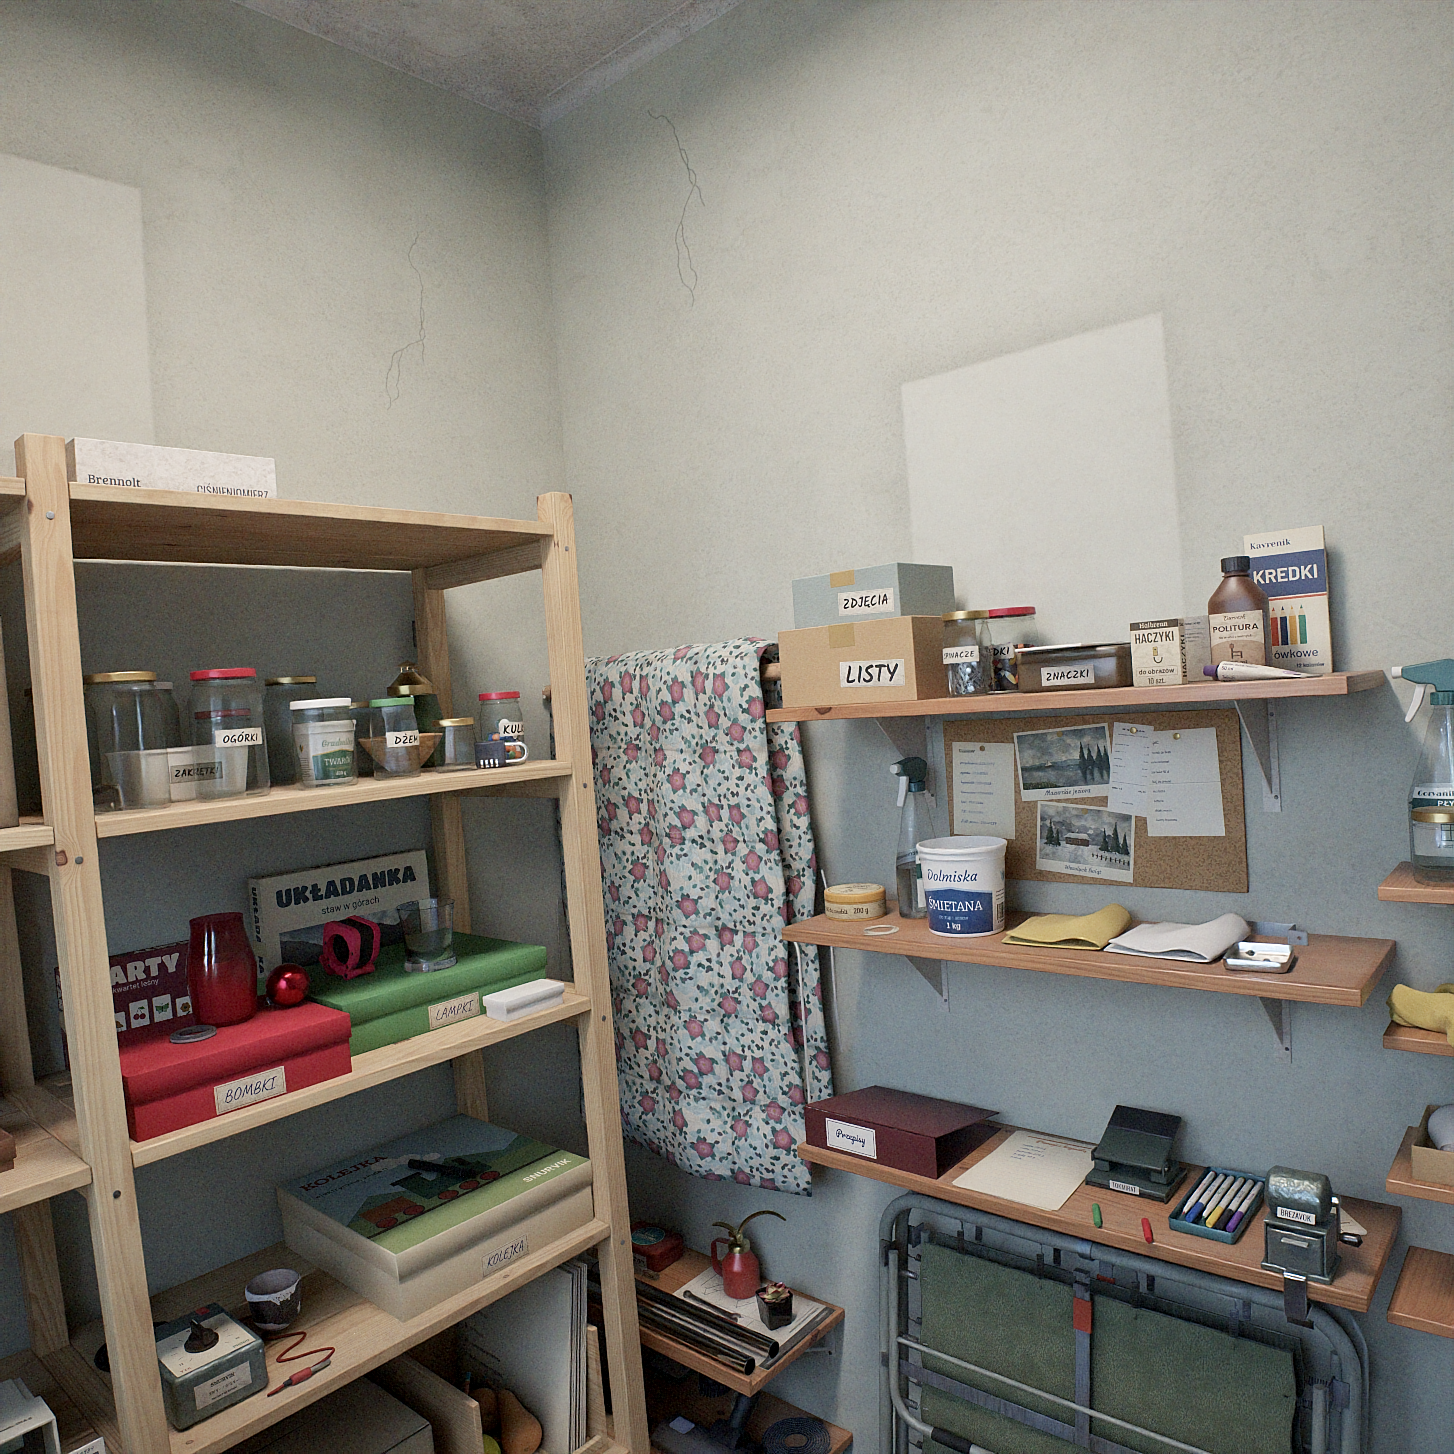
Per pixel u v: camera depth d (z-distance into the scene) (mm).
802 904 1796
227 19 1709
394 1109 1884
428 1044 1485
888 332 1699
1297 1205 1159
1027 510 1564
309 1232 1607
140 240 1600
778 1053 1778
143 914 1576
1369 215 1237
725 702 1763
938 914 1492
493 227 2123
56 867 1115
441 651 1927
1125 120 1421
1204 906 1432
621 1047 1986
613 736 1960
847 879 1831
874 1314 1855
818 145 1760
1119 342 1454
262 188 1753
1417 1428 1283
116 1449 1186
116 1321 1125
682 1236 2127
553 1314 1697
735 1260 1961
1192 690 1196
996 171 1554
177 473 1342
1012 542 1584
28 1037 1397
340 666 1840
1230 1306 1438
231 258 1710
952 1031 1712
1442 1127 1171
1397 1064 1283
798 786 1799
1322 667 1283
